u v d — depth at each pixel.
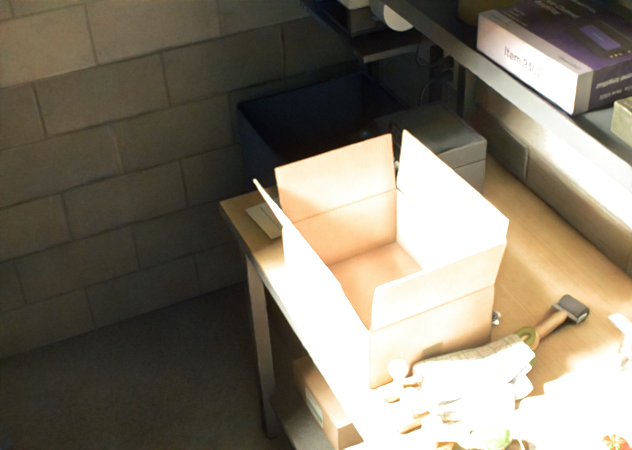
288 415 2.772
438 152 2.266
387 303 1.740
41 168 2.957
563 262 2.189
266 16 3.006
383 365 1.865
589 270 2.162
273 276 2.193
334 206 2.118
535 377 1.901
